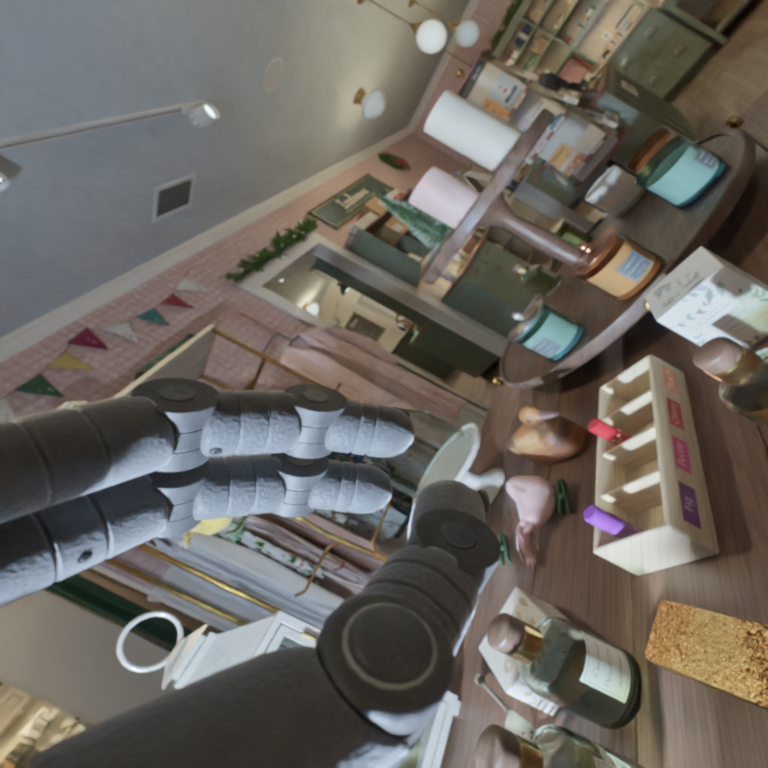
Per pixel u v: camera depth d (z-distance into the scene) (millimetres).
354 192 4893
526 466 778
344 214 4511
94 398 2349
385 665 83
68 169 2015
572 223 3746
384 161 5731
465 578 113
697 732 304
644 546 393
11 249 2016
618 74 4195
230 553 1661
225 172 3162
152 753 65
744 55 3931
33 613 2908
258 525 1772
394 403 2694
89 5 1652
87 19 1677
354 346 2845
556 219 3793
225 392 141
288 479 158
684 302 471
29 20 1513
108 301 2755
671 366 555
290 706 74
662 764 310
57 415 110
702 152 665
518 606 471
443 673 86
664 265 647
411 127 6828
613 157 2998
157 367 2026
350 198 4771
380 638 87
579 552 521
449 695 533
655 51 4998
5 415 2103
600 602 448
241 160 3248
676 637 347
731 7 4666
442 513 133
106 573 1965
